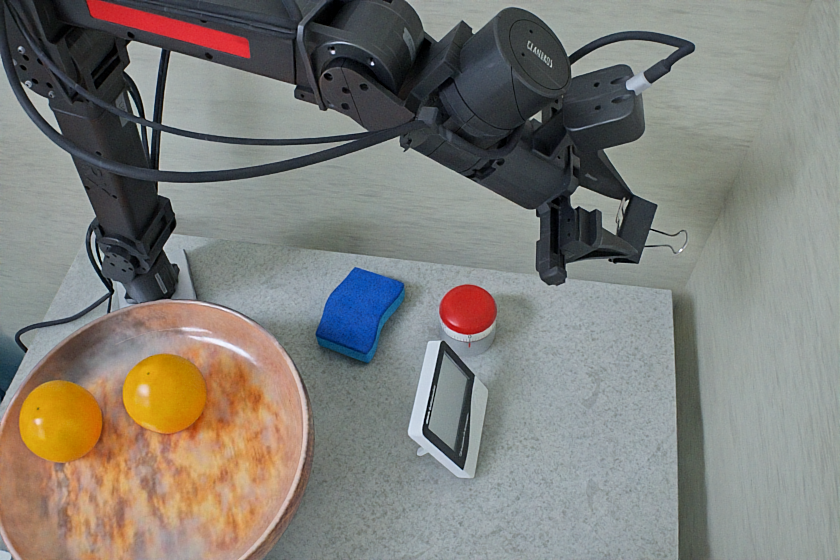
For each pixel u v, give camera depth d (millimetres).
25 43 472
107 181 619
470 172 476
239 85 739
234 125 790
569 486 685
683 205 788
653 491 678
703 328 805
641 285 923
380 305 785
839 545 427
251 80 731
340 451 715
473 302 742
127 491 613
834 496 445
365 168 818
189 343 701
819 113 532
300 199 882
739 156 715
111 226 685
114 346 694
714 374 744
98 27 462
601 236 477
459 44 422
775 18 579
